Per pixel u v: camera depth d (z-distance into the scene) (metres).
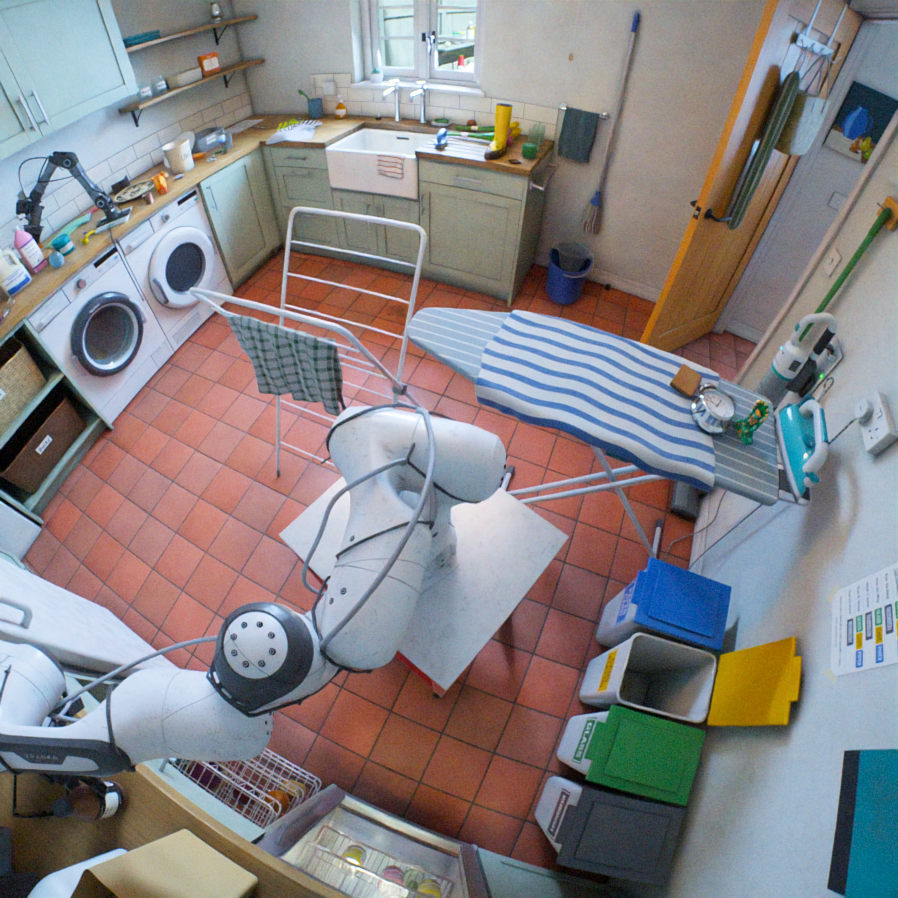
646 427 1.017
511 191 2.000
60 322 1.555
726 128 1.197
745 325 2.508
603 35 1.577
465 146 2.023
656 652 1.210
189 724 0.359
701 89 1.585
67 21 1.069
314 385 1.305
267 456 1.979
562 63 1.778
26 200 1.363
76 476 1.872
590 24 1.555
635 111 1.834
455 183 2.079
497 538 0.907
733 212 1.555
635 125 1.896
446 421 0.605
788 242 1.958
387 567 0.445
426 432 0.581
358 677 1.453
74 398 1.966
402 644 0.779
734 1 1.192
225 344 2.410
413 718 1.375
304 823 0.757
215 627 1.520
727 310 2.408
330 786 1.175
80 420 1.858
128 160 1.930
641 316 2.619
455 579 0.856
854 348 0.942
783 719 0.710
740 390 1.103
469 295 2.662
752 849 0.600
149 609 1.532
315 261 2.886
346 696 1.410
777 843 0.551
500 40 1.785
